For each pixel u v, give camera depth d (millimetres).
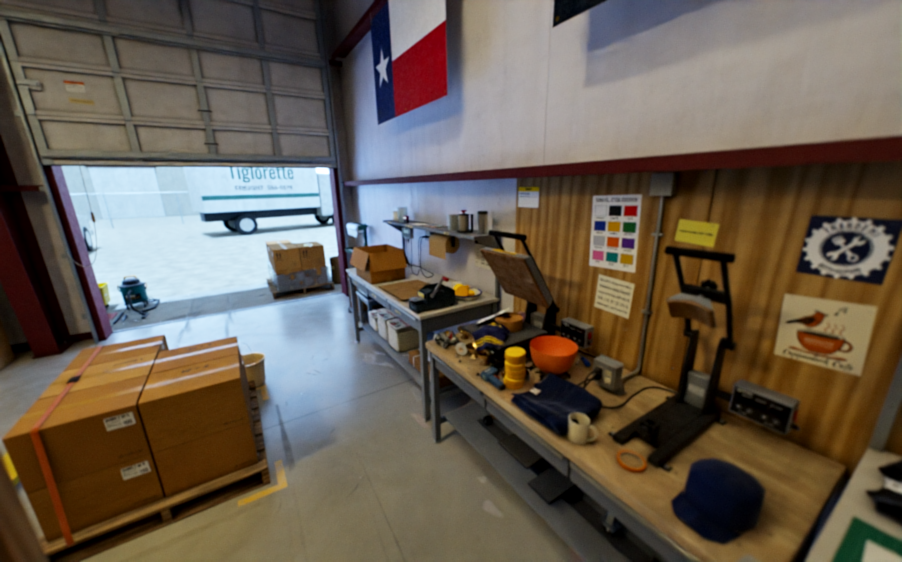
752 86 1333
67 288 4231
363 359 3745
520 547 1766
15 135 3760
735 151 1250
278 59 4641
